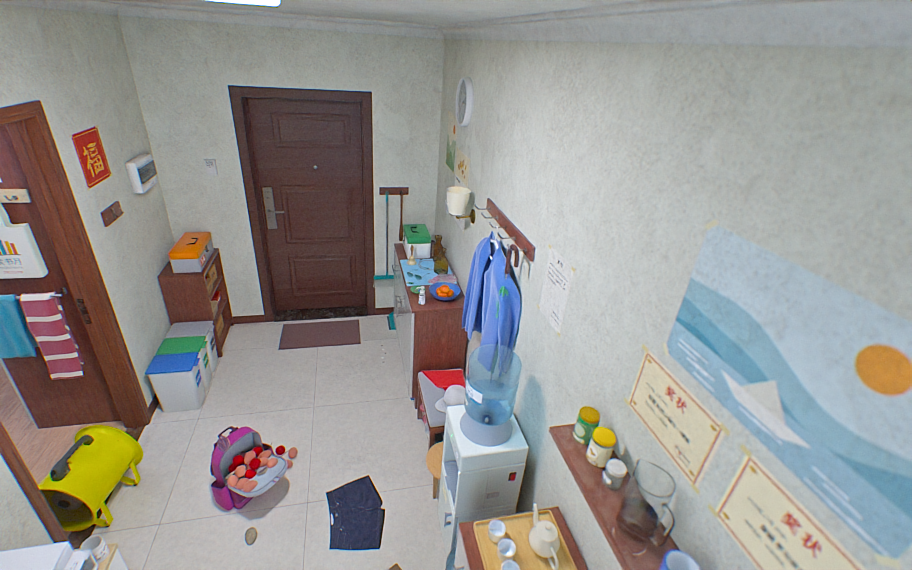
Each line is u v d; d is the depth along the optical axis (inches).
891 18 25.17
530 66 75.13
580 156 60.57
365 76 135.40
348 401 133.98
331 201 158.15
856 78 27.72
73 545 92.45
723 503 39.37
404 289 127.45
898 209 25.92
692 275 41.69
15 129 83.13
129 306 115.21
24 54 81.17
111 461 96.64
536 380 78.78
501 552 63.07
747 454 36.70
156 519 98.44
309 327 166.34
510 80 84.28
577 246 62.49
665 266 45.26
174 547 93.40
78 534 94.48
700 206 40.42
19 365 108.53
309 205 157.19
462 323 108.07
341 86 135.33
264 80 130.31
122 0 112.80
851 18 27.08
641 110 47.78
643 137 47.67
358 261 171.74
